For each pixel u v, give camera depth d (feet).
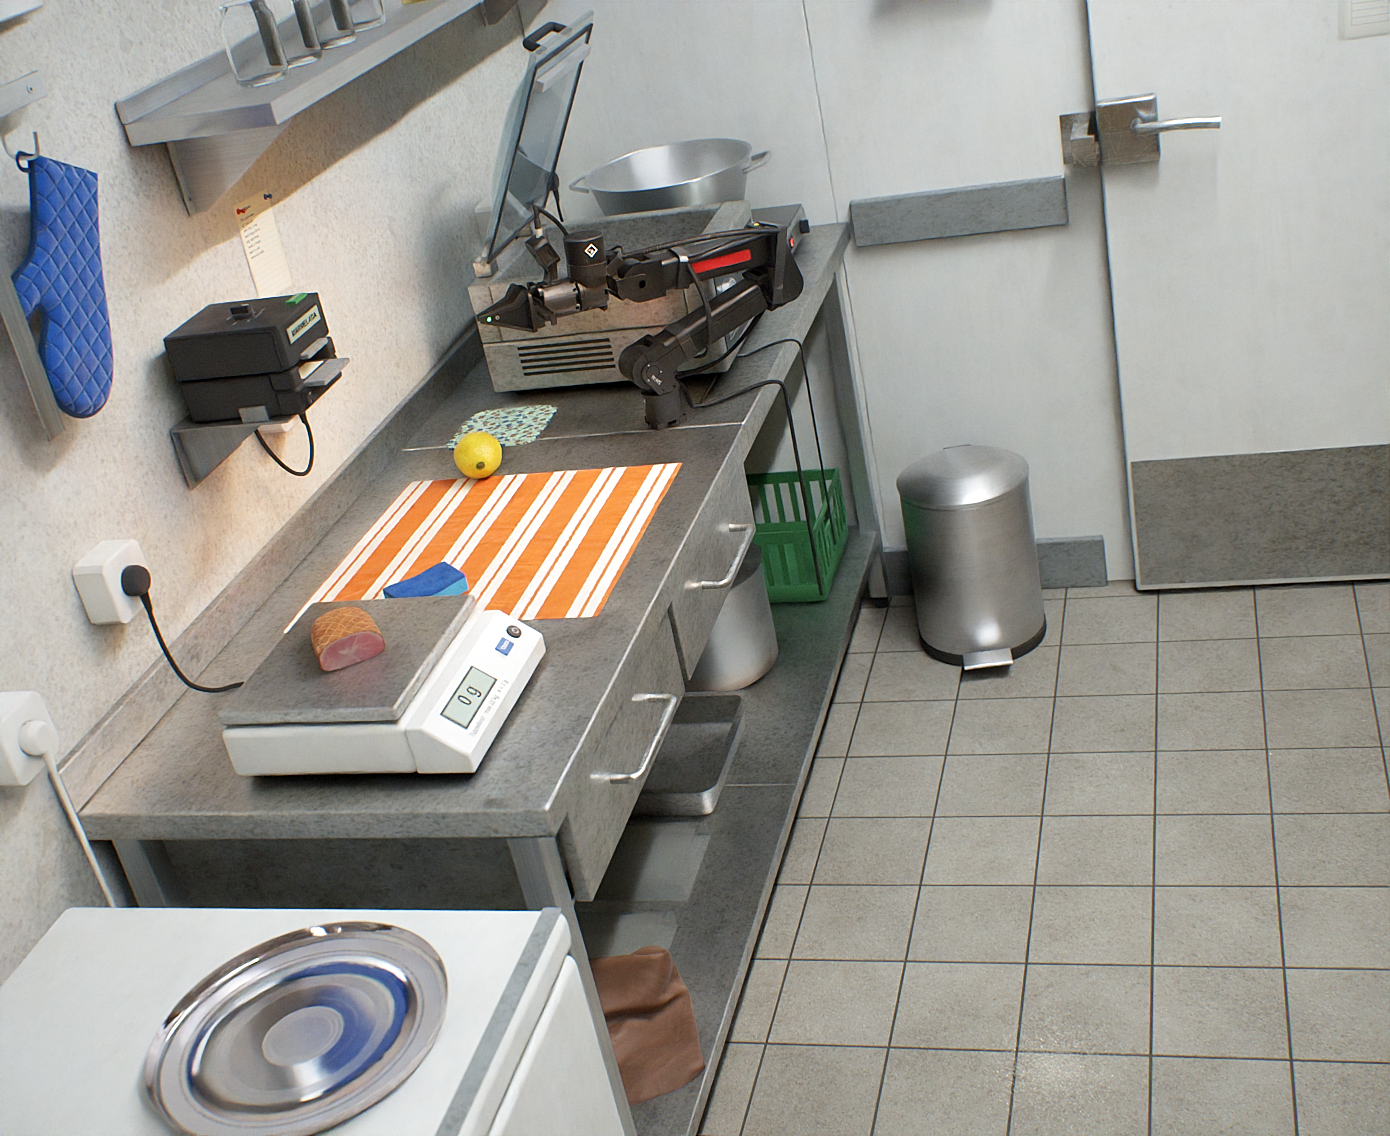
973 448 11.917
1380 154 10.576
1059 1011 8.901
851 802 10.867
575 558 7.903
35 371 6.364
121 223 7.322
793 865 10.410
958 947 9.481
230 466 8.023
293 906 6.957
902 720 11.583
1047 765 10.823
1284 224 10.916
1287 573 12.047
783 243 8.928
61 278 6.533
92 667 6.975
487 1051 5.307
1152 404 11.698
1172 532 12.108
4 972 6.387
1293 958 8.917
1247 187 10.861
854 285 12.074
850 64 11.345
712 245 8.909
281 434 8.473
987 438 12.387
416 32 8.484
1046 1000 8.989
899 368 12.292
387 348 9.604
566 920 5.884
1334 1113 7.983
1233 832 9.899
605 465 8.810
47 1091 5.543
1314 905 9.237
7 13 6.546
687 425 9.077
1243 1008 8.674
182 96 7.717
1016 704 11.491
